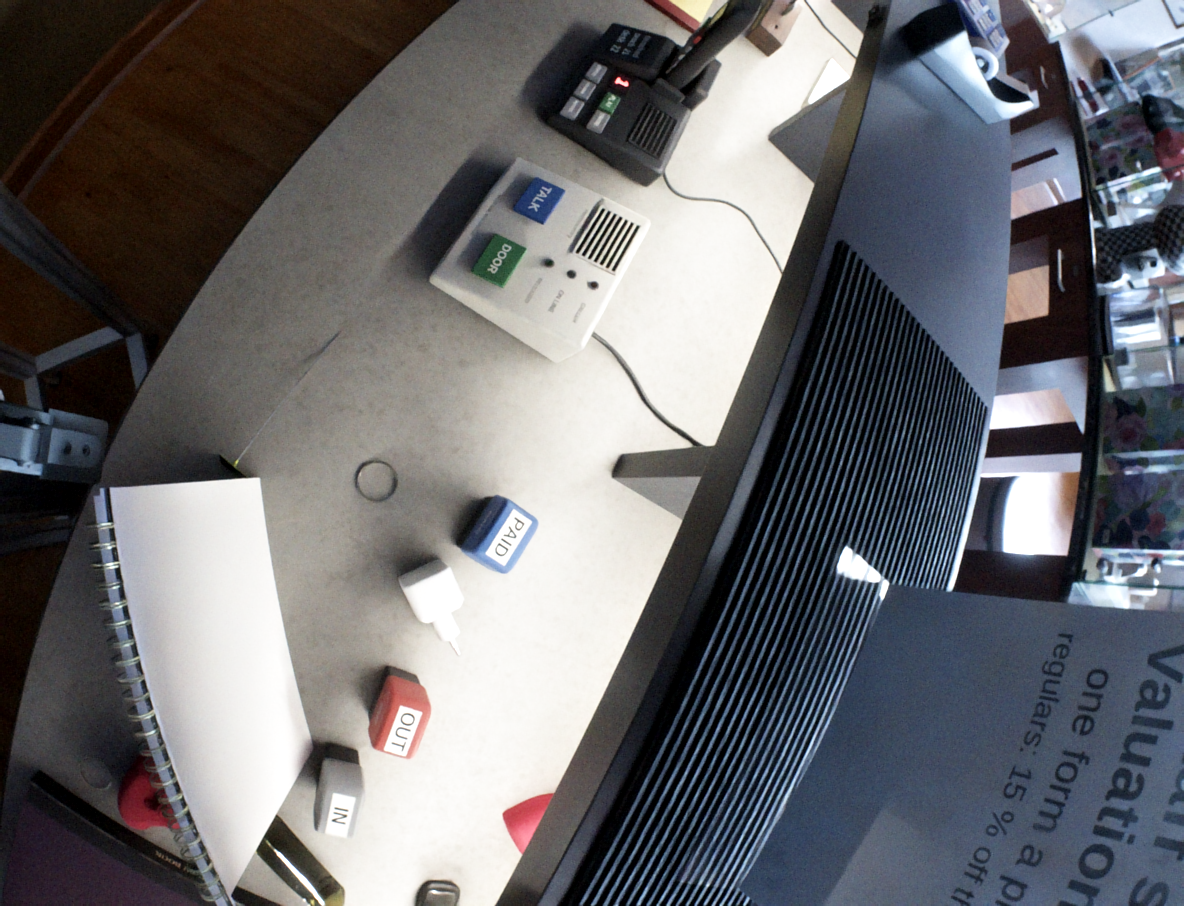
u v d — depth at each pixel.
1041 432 1.537
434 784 0.416
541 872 0.240
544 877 0.236
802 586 0.303
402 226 0.433
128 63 0.906
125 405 0.959
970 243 0.431
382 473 0.419
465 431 0.450
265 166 1.108
